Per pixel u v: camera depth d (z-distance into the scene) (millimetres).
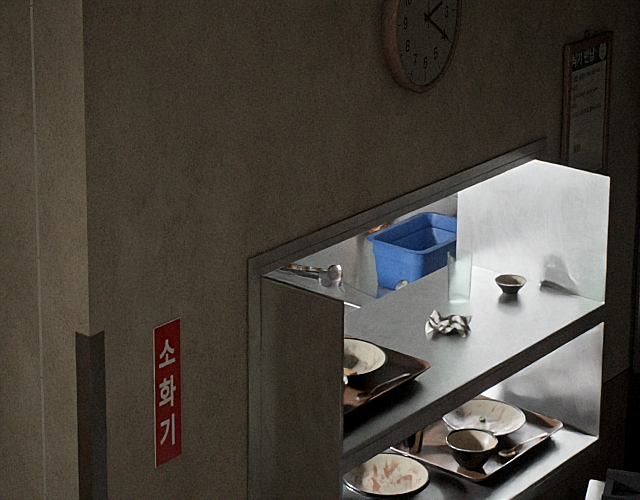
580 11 4800
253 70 3742
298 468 3868
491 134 4526
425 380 4161
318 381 3788
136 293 3548
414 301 4643
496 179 4806
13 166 3525
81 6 3322
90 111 3376
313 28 3884
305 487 3863
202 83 3619
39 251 3515
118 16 3400
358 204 4108
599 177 4594
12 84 3487
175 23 3530
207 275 3715
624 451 5376
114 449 3560
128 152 3474
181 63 3560
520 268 4802
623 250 5191
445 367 4235
